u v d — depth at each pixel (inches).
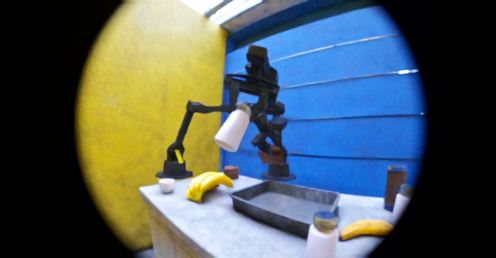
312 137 49.05
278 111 27.41
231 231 12.79
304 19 59.84
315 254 7.36
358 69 40.94
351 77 42.17
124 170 39.55
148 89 46.85
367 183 37.73
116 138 38.37
